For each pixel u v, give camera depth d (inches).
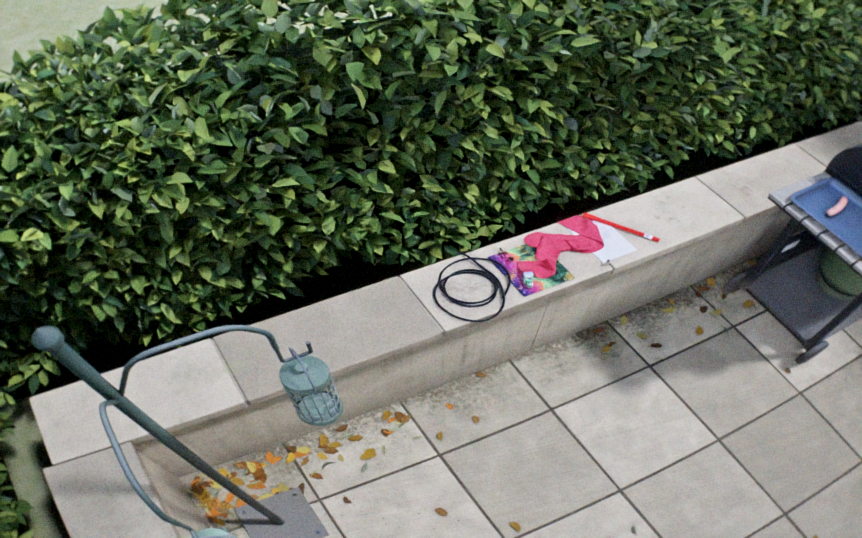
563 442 85.98
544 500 80.43
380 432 86.87
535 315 84.12
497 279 77.58
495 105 69.19
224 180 62.05
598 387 91.59
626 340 96.84
